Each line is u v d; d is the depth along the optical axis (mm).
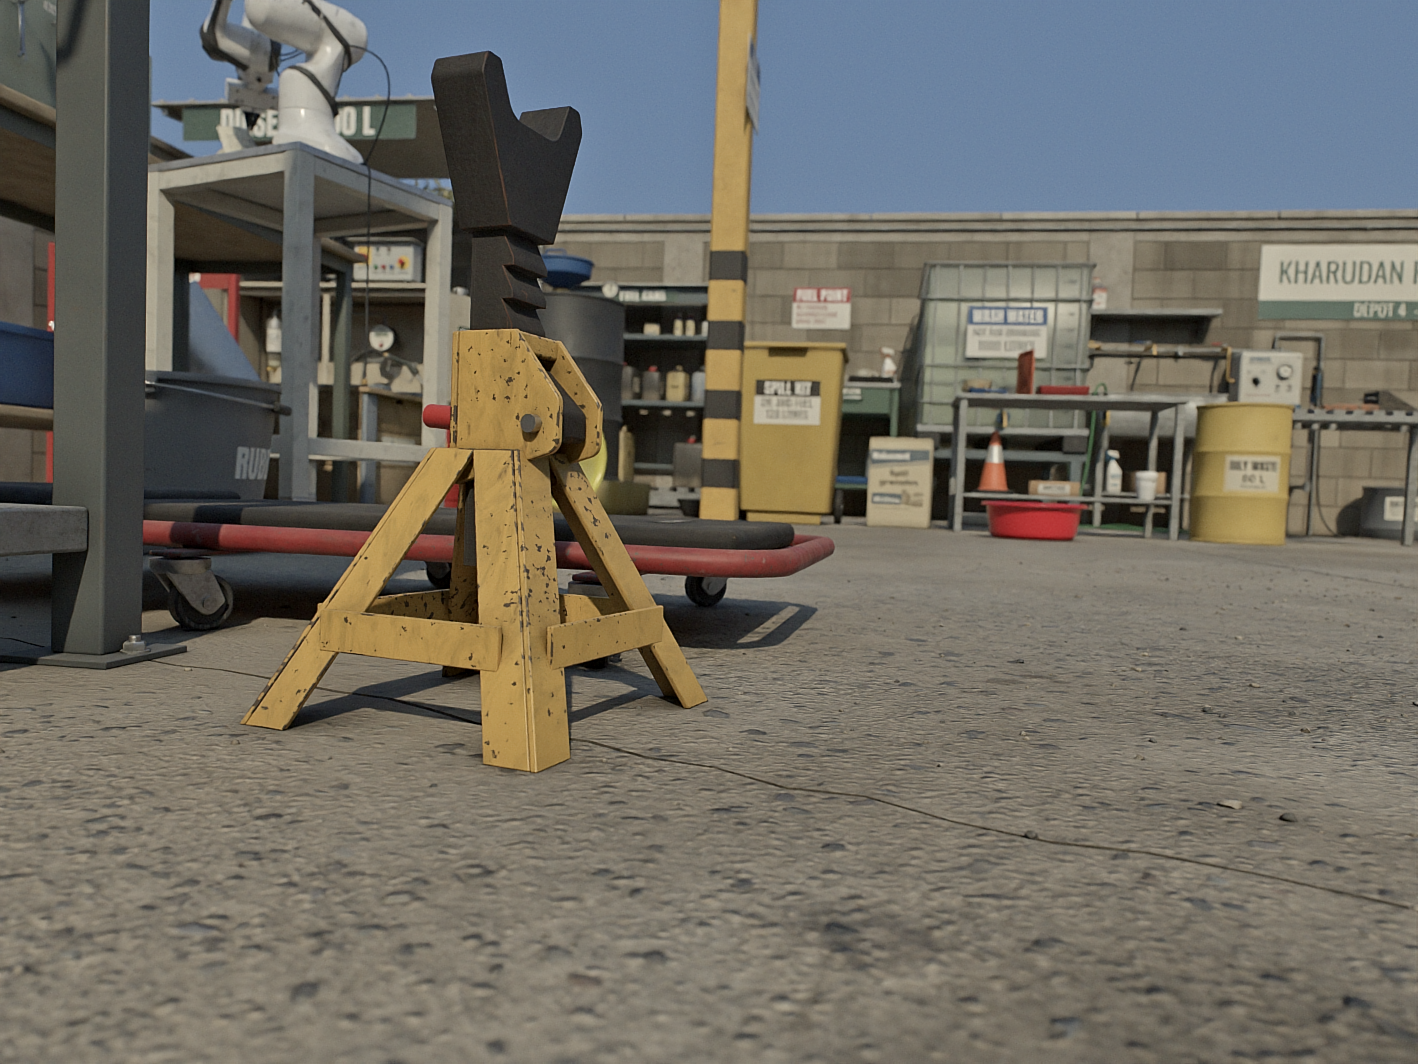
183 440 1595
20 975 267
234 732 525
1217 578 2059
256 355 7077
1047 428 6130
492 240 569
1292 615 1357
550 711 496
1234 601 1537
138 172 713
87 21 683
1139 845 404
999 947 306
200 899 318
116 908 309
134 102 706
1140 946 311
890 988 277
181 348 3146
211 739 509
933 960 295
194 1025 246
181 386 1581
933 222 7450
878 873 362
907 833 407
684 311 7765
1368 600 1655
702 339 7169
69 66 686
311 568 1485
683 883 346
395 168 7742
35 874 333
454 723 563
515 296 567
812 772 491
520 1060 236
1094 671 828
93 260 689
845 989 276
